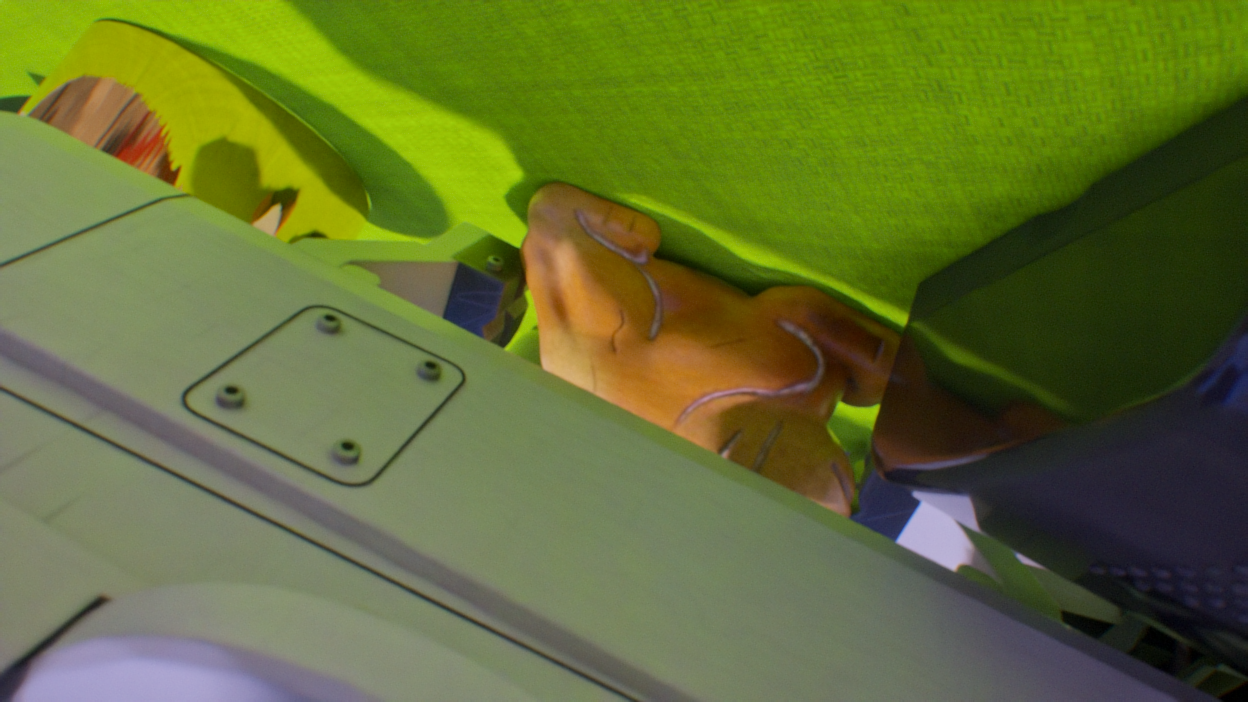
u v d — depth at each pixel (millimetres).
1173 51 76
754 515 104
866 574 102
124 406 89
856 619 95
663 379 141
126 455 85
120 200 115
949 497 102
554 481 98
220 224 118
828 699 85
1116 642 404
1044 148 93
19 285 96
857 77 96
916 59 90
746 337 139
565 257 146
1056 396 82
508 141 146
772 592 94
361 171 188
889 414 115
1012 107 90
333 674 55
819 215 123
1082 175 94
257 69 167
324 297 112
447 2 119
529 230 151
